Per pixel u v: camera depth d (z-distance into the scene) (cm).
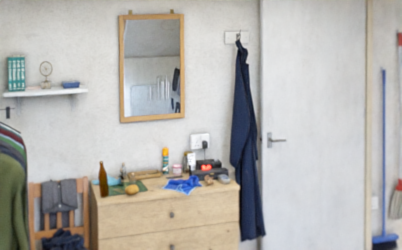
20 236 235.8
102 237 327.7
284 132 393.2
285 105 392.6
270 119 389.7
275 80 389.5
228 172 366.6
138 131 376.4
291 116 394.3
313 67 397.8
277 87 390.2
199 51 386.6
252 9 396.8
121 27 367.6
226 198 349.6
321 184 403.6
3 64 349.4
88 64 364.8
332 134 404.6
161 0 377.2
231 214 351.0
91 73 365.6
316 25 397.1
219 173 364.7
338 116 405.4
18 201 234.8
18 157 248.4
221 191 347.6
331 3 399.8
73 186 353.3
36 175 358.1
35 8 353.6
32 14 353.2
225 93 393.5
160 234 338.0
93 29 364.8
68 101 362.0
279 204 394.5
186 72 384.5
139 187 349.5
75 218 366.5
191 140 383.8
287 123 393.6
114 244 330.0
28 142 355.8
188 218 342.8
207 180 353.5
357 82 408.8
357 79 408.7
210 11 387.7
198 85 387.4
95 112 367.4
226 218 350.1
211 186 350.7
